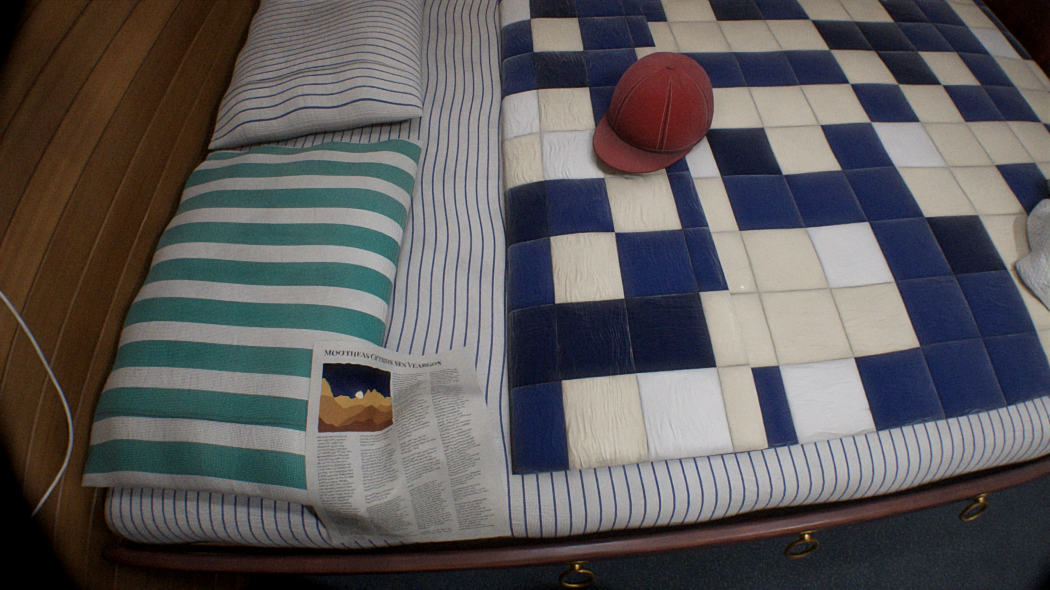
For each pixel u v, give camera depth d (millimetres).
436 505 586
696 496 608
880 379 654
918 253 754
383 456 571
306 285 631
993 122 918
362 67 850
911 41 1050
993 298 710
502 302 728
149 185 796
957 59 1022
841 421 629
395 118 865
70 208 624
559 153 834
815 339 681
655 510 608
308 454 535
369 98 842
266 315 609
